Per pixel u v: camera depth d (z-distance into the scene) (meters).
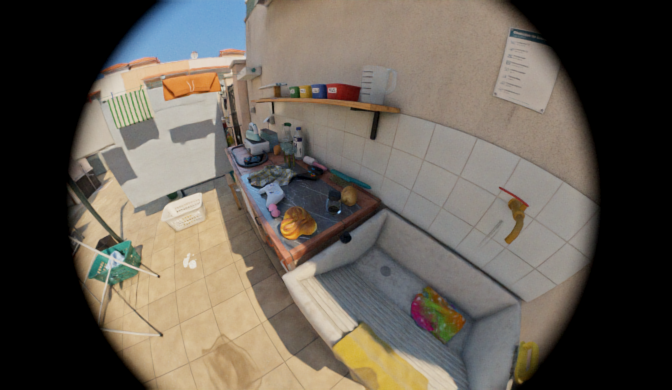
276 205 0.675
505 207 0.344
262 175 0.833
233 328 0.805
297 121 1.095
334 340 0.301
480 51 0.236
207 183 2.310
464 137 0.385
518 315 0.276
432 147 0.484
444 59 0.322
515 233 0.245
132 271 0.805
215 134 1.629
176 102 1.109
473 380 0.224
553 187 0.210
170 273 0.996
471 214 0.446
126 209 1.493
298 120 1.079
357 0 0.379
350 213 0.669
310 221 0.555
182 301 0.843
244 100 1.883
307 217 0.567
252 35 1.154
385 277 0.702
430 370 0.275
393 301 0.600
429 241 0.593
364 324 0.382
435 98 0.407
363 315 0.425
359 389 0.578
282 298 1.065
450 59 0.310
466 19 0.207
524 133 0.244
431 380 0.239
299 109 1.016
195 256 1.213
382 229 0.786
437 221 0.568
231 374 0.553
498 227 0.375
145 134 1.010
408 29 0.341
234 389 0.482
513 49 0.167
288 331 0.866
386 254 0.818
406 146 0.562
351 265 0.729
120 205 1.530
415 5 0.273
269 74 1.176
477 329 0.413
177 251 1.202
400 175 0.635
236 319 0.864
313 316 0.350
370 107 0.410
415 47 0.363
